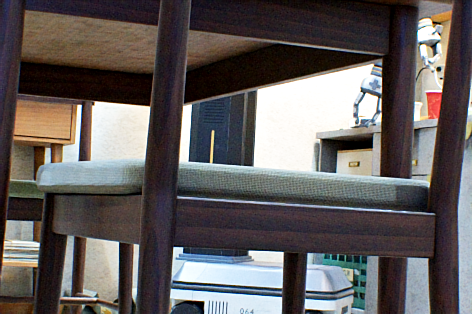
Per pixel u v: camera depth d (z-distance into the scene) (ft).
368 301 13.444
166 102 3.582
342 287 12.466
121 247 8.217
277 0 5.019
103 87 8.286
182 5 3.579
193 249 12.529
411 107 5.207
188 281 12.172
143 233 3.591
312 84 15.205
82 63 7.956
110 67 8.088
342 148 15.210
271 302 11.929
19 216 7.923
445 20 15.285
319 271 11.974
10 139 4.531
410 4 5.189
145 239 3.581
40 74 8.114
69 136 12.616
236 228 3.724
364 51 5.180
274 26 5.010
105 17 4.722
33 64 8.097
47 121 12.526
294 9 5.049
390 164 5.180
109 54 7.420
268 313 11.929
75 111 12.651
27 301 8.585
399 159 5.174
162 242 3.575
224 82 7.335
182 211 3.644
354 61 5.627
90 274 13.999
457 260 4.057
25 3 4.598
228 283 12.071
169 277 3.586
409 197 4.127
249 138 12.936
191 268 12.276
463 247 11.634
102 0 4.719
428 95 12.854
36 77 8.103
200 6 4.881
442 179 4.054
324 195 3.979
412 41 5.216
